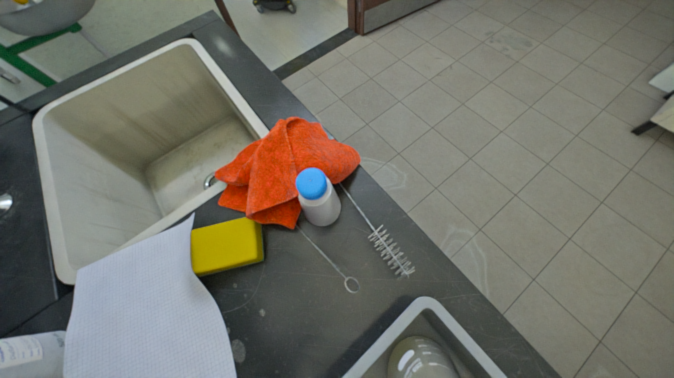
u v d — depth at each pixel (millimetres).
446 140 1449
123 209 565
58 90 556
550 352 969
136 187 672
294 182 305
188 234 358
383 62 1792
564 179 1284
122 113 631
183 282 338
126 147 698
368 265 335
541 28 1824
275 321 314
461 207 1260
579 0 1936
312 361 292
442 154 1409
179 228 379
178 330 316
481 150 1400
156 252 366
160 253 365
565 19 1848
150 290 341
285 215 347
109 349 313
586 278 1074
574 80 1577
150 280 348
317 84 1743
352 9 1838
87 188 509
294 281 334
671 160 1286
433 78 1681
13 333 332
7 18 603
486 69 1680
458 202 1273
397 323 252
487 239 1180
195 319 320
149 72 605
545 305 1041
